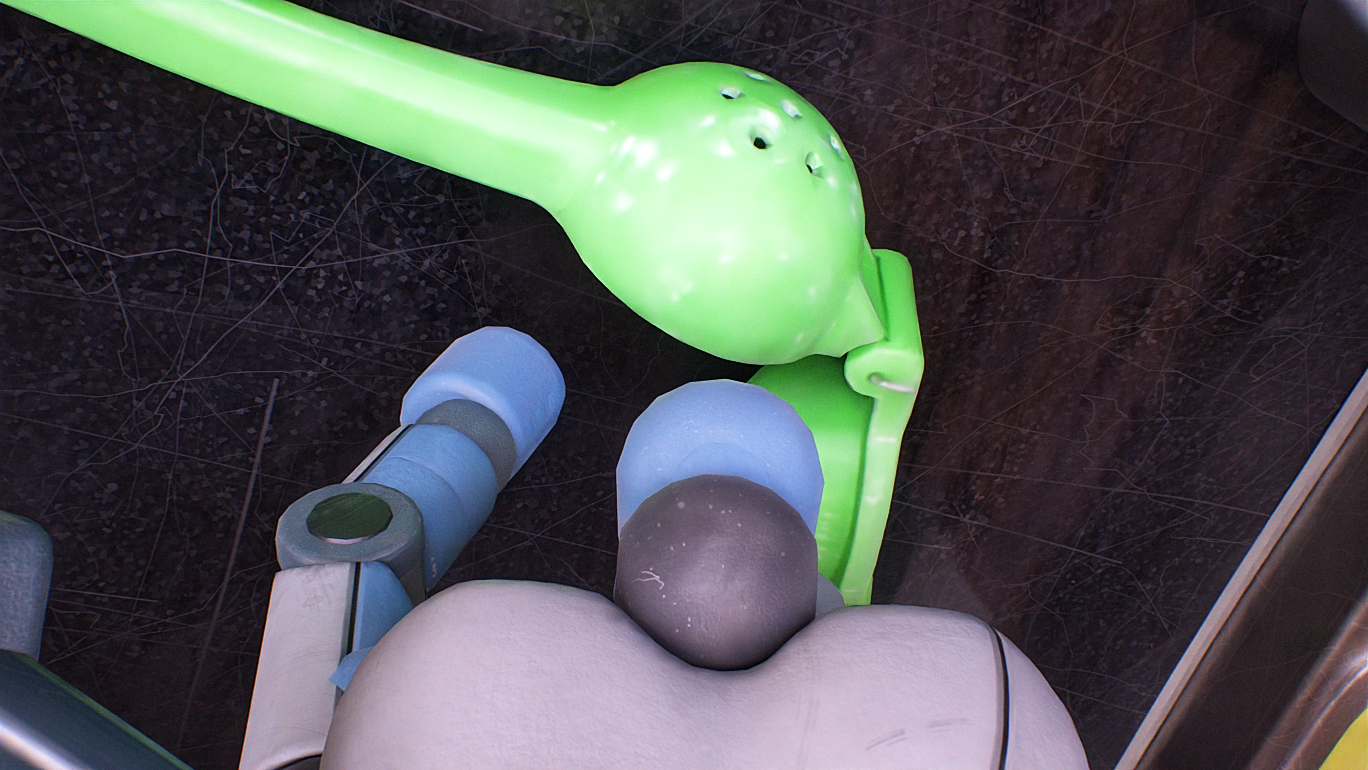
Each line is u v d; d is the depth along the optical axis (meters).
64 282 0.285
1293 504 0.411
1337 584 0.399
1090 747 0.457
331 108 0.249
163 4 0.238
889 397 0.285
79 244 0.282
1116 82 0.320
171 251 0.287
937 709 0.137
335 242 0.294
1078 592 0.414
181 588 0.334
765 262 0.250
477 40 0.278
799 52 0.296
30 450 0.304
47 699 0.118
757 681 0.144
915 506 0.379
